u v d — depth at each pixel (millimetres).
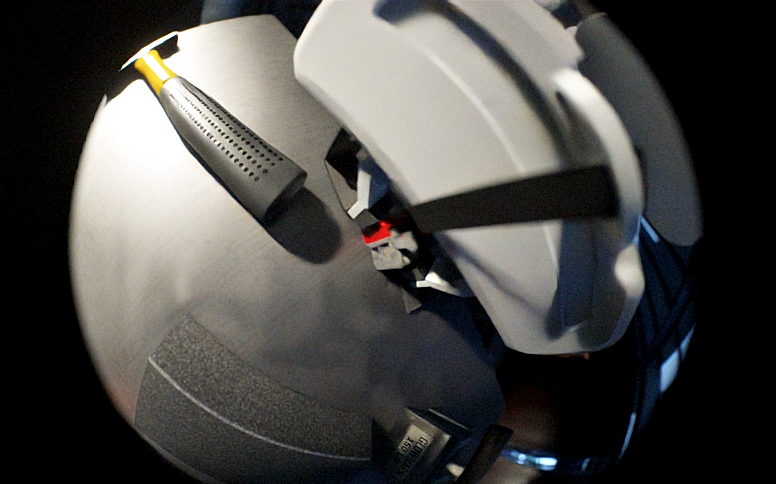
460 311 160
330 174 103
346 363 91
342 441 60
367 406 91
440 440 66
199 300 53
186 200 53
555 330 54
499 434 53
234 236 70
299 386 72
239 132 58
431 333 133
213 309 57
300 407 63
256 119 79
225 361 50
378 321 109
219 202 66
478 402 169
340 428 68
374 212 91
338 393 83
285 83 91
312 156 101
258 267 75
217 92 58
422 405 116
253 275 73
